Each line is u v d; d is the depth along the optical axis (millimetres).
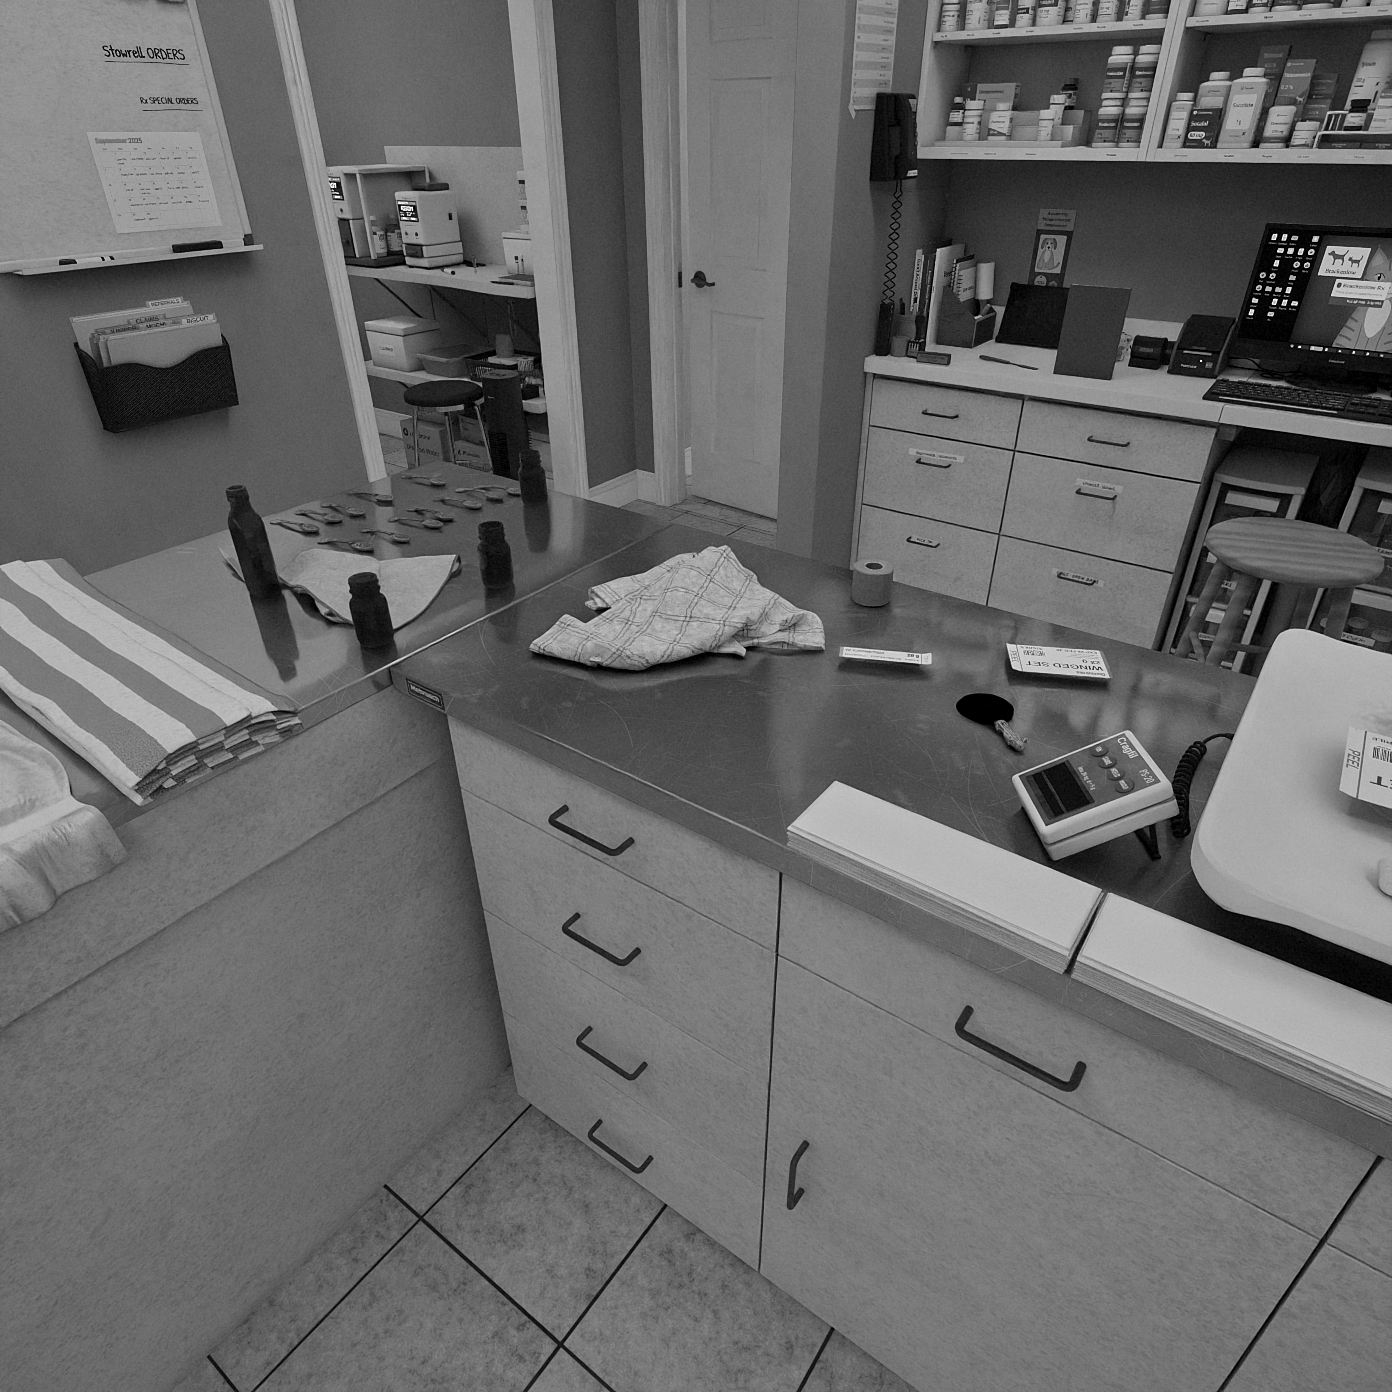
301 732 1089
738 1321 1352
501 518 1591
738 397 3918
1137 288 2630
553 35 3132
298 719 1049
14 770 962
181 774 953
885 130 2328
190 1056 1133
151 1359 1236
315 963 1252
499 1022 1656
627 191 3635
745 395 3889
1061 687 1102
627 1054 1283
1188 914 786
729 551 1284
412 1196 1515
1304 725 901
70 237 2212
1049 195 2658
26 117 2076
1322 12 1953
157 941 1046
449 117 3996
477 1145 1589
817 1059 1019
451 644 1206
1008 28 2295
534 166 3336
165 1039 1096
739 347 3808
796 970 970
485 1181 1535
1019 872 795
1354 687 968
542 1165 1558
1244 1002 676
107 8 2132
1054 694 1089
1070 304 2401
